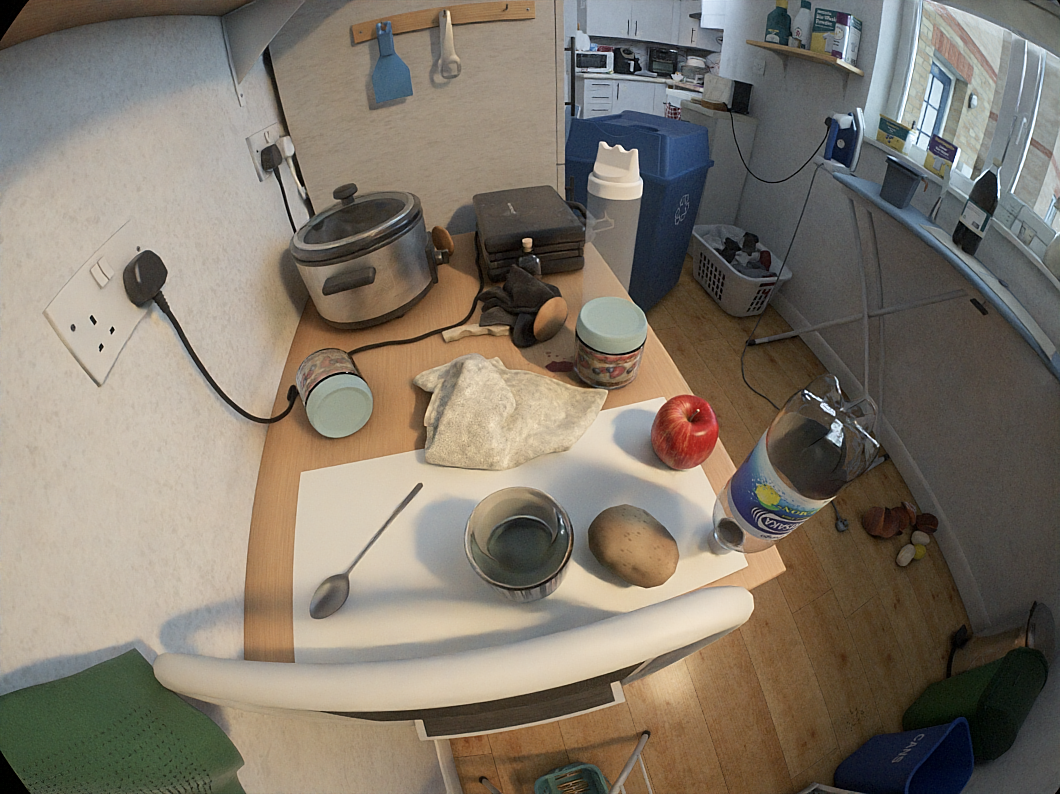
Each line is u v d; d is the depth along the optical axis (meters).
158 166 0.221
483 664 0.131
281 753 0.229
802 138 1.239
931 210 0.702
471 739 0.720
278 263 0.543
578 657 0.132
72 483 0.124
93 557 0.127
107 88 0.102
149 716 0.086
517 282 0.558
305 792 0.219
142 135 0.180
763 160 1.543
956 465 0.845
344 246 0.451
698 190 1.461
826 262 1.378
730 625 0.152
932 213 0.701
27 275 0.079
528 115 0.649
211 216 0.341
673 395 0.478
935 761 0.287
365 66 0.485
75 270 0.133
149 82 0.158
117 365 0.192
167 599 0.193
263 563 0.334
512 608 0.318
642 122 1.381
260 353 0.466
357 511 0.380
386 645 0.290
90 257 0.146
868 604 0.841
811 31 0.820
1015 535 0.534
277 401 0.488
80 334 0.142
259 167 0.447
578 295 0.618
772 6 0.949
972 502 0.758
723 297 1.742
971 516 0.756
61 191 0.096
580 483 0.401
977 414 0.743
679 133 1.267
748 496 0.243
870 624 0.795
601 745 0.705
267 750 0.213
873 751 0.461
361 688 0.119
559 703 0.509
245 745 0.190
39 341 0.100
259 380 0.455
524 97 0.617
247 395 0.418
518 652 0.135
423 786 0.482
